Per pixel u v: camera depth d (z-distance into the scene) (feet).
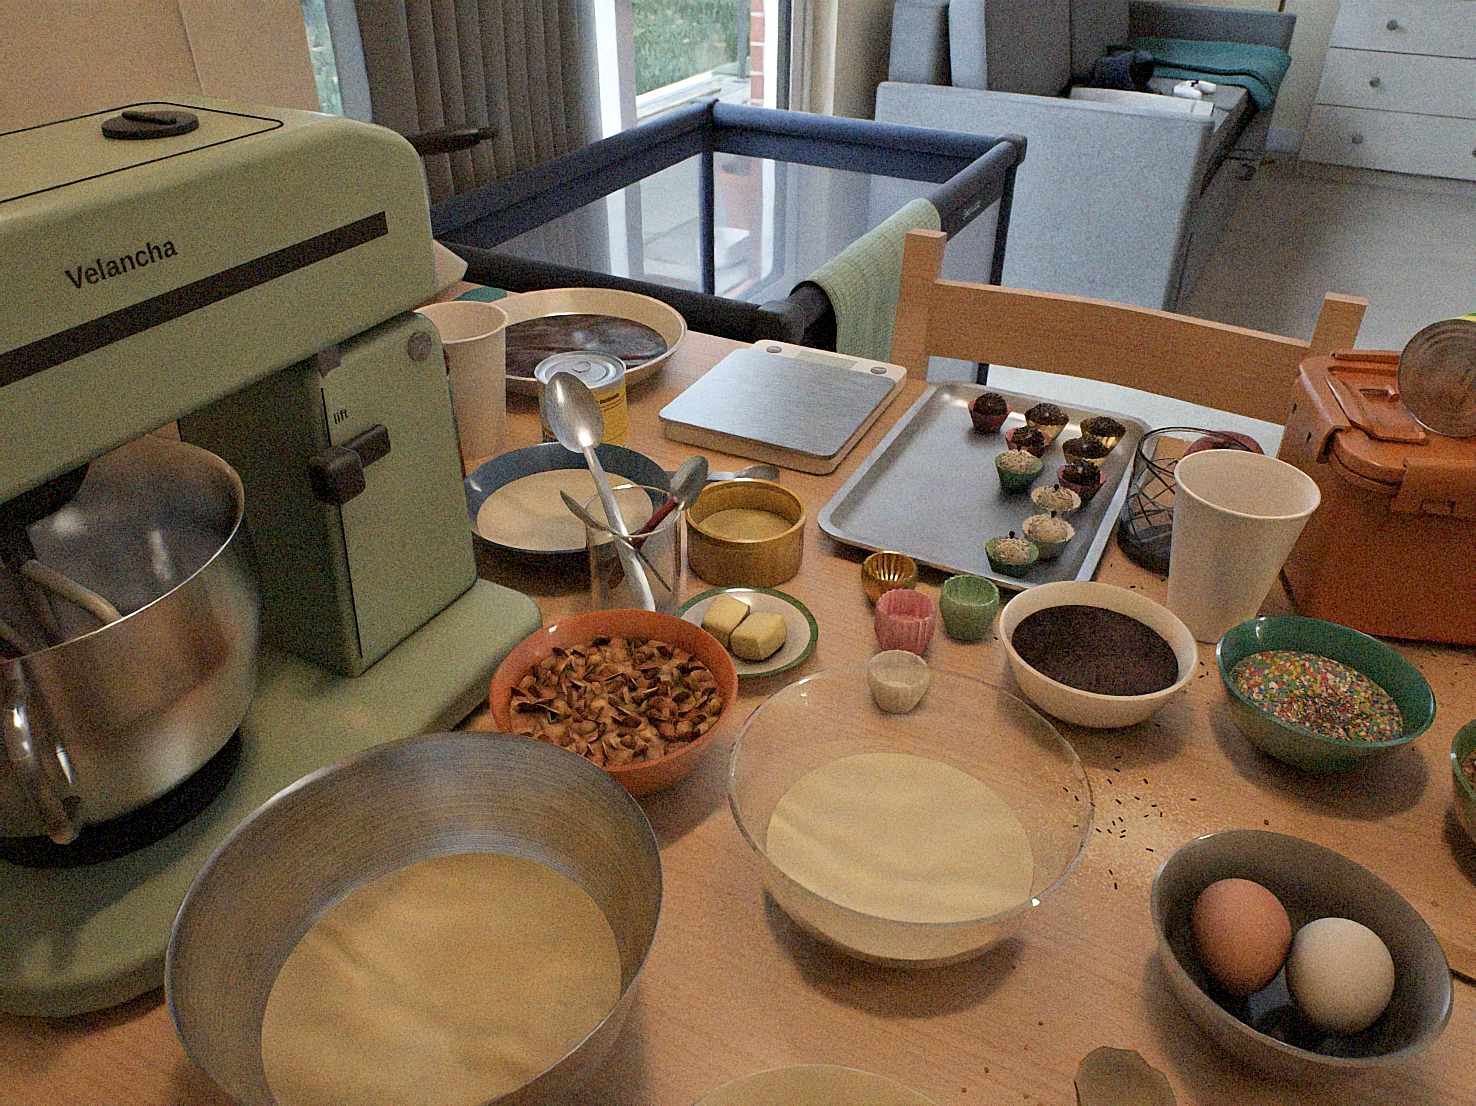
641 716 2.078
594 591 2.650
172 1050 1.671
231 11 4.640
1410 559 2.344
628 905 1.702
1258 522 2.248
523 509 2.815
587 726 2.028
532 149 6.175
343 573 2.089
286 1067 1.540
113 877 1.793
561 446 2.984
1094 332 3.453
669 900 1.903
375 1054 1.549
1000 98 9.554
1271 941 1.624
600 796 1.740
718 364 3.539
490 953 1.712
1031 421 3.244
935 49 9.861
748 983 1.770
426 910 1.771
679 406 3.291
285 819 1.696
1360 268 11.702
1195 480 2.480
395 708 2.130
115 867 1.809
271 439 2.014
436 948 1.727
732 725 2.266
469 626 2.343
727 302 4.327
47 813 1.470
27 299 1.425
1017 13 10.134
